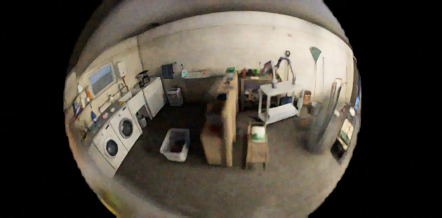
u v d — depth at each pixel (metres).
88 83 1.512
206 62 2.977
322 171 1.133
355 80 1.348
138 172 1.741
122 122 2.063
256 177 1.562
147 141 2.462
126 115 2.238
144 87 2.865
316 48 2.044
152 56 3.144
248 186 1.457
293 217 0.656
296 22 1.907
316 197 0.734
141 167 1.851
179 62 3.105
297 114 2.476
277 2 0.405
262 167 1.692
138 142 2.436
